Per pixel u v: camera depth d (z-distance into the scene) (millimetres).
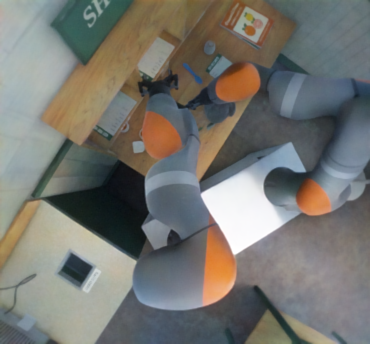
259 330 1573
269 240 1910
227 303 1884
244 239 1182
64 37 504
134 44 657
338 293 1942
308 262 1928
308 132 1941
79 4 481
